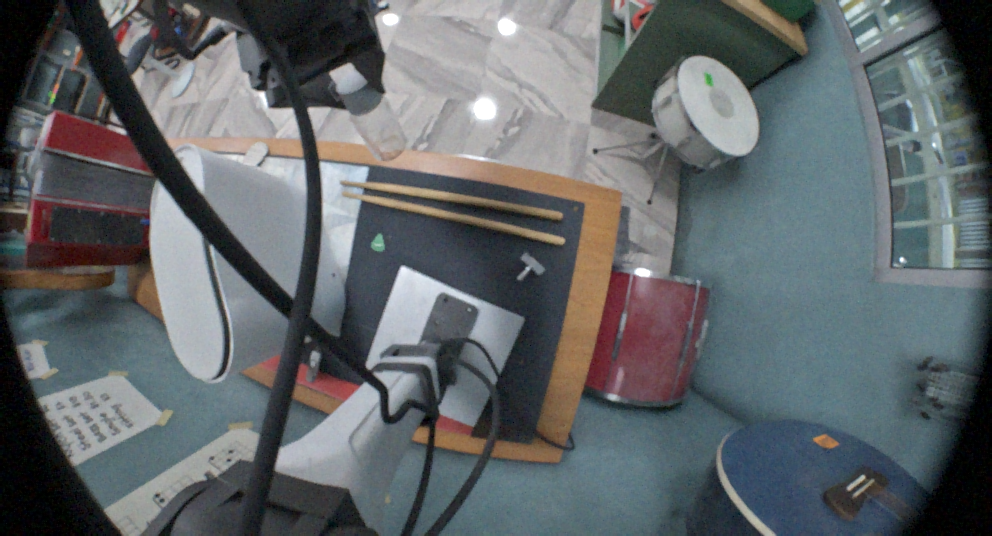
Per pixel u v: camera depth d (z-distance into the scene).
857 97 0.307
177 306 0.190
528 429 0.439
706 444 0.500
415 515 0.125
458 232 0.446
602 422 0.627
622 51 1.148
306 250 0.078
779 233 0.617
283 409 0.054
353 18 0.099
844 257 0.378
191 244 0.191
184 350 0.188
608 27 1.176
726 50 0.610
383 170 0.448
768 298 0.628
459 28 1.273
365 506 0.091
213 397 0.337
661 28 0.647
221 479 0.064
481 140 1.259
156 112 1.274
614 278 0.770
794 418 0.413
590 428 0.594
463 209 0.446
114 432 0.128
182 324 0.190
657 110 0.747
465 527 0.275
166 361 0.340
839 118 0.373
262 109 1.266
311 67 0.108
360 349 0.442
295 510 0.064
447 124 1.261
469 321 0.416
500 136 1.260
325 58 0.107
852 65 0.298
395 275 0.444
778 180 0.628
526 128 1.260
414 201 0.447
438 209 0.436
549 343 0.442
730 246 0.846
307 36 0.097
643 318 0.704
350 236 0.445
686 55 0.716
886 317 0.238
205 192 0.201
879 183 0.286
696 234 1.072
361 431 0.137
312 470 0.093
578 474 0.419
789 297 0.547
